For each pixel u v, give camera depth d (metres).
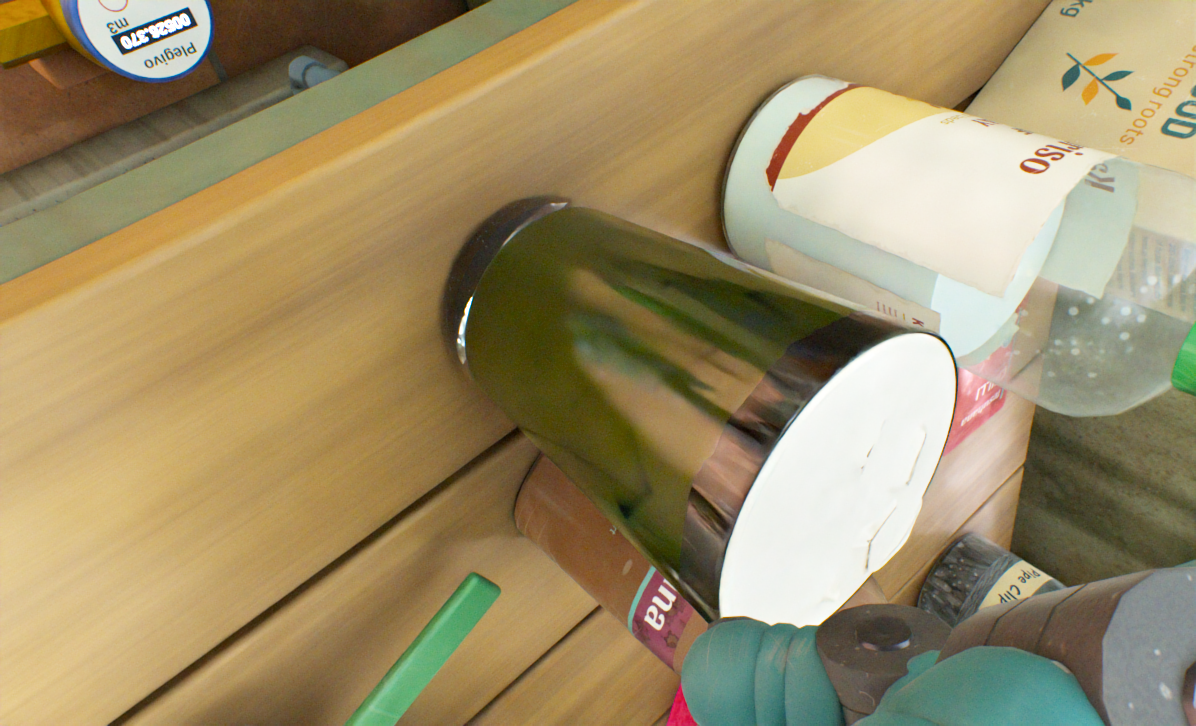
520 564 0.355
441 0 1.103
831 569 0.223
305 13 1.008
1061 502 0.829
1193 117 0.377
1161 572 0.056
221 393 0.240
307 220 0.235
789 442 0.185
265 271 0.233
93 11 0.579
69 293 0.208
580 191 0.291
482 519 0.329
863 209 0.290
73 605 0.240
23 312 0.205
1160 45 0.400
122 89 0.927
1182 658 0.054
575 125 0.279
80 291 0.209
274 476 0.262
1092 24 0.420
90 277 0.211
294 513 0.272
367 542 0.301
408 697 0.288
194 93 0.970
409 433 0.288
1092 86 0.404
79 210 0.237
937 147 0.284
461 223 0.266
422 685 0.290
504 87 0.256
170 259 0.217
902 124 0.295
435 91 0.253
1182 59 0.392
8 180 0.878
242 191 0.229
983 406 0.603
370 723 0.282
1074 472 0.796
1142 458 0.732
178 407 0.234
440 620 0.284
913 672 0.092
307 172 0.232
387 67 0.272
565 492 0.317
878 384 0.200
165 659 0.266
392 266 0.257
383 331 0.265
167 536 0.248
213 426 0.243
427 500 0.310
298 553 0.280
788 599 0.214
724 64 0.310
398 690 0.284
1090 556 0.842
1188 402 0.673
